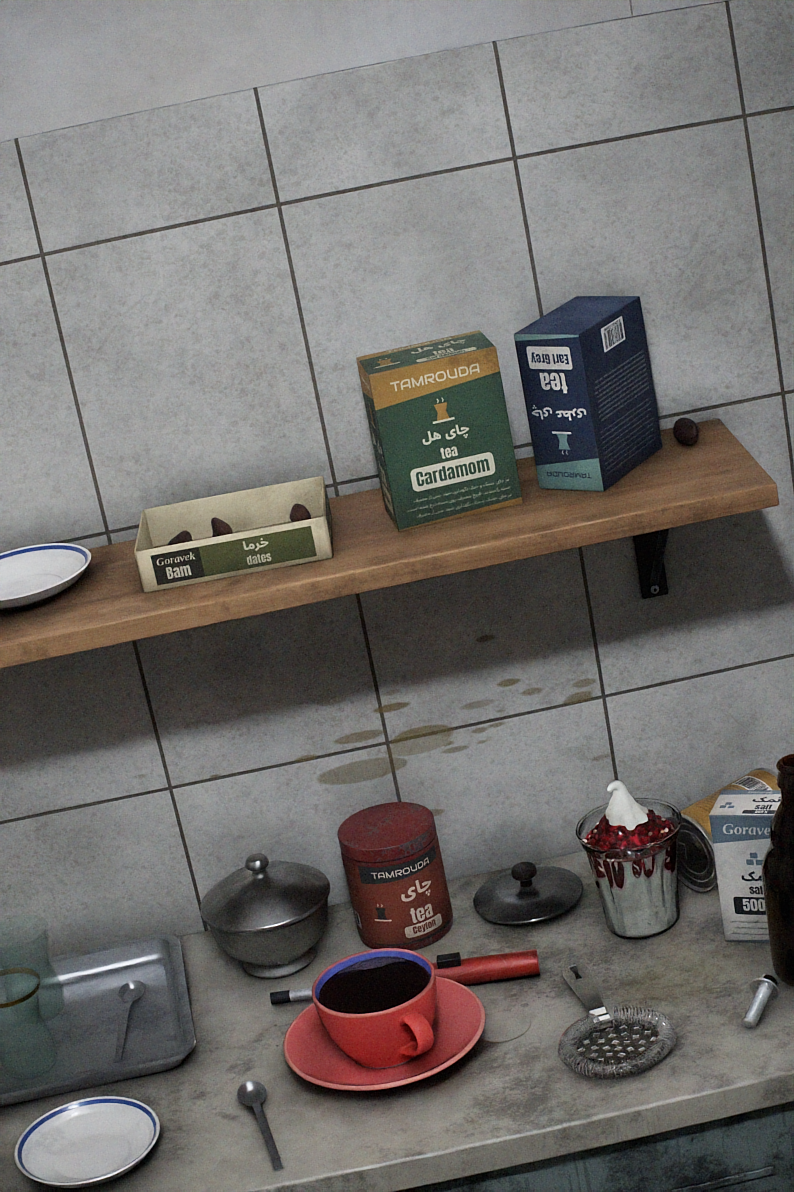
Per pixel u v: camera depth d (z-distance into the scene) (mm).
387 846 1910
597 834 1882
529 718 2009
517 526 1764
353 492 1915
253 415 1882
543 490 1831
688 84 1818
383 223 1834
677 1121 1674
